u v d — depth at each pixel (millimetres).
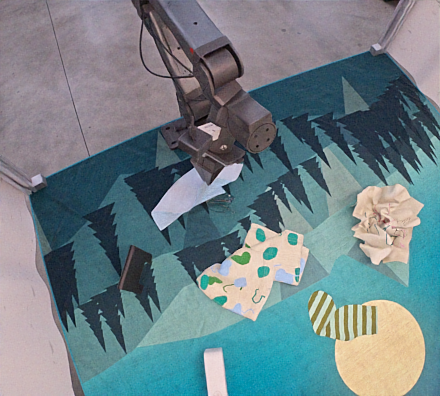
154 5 467
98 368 564
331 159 742
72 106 1886
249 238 660
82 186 720
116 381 555
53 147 1768
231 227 679
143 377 559
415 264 638
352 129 776
